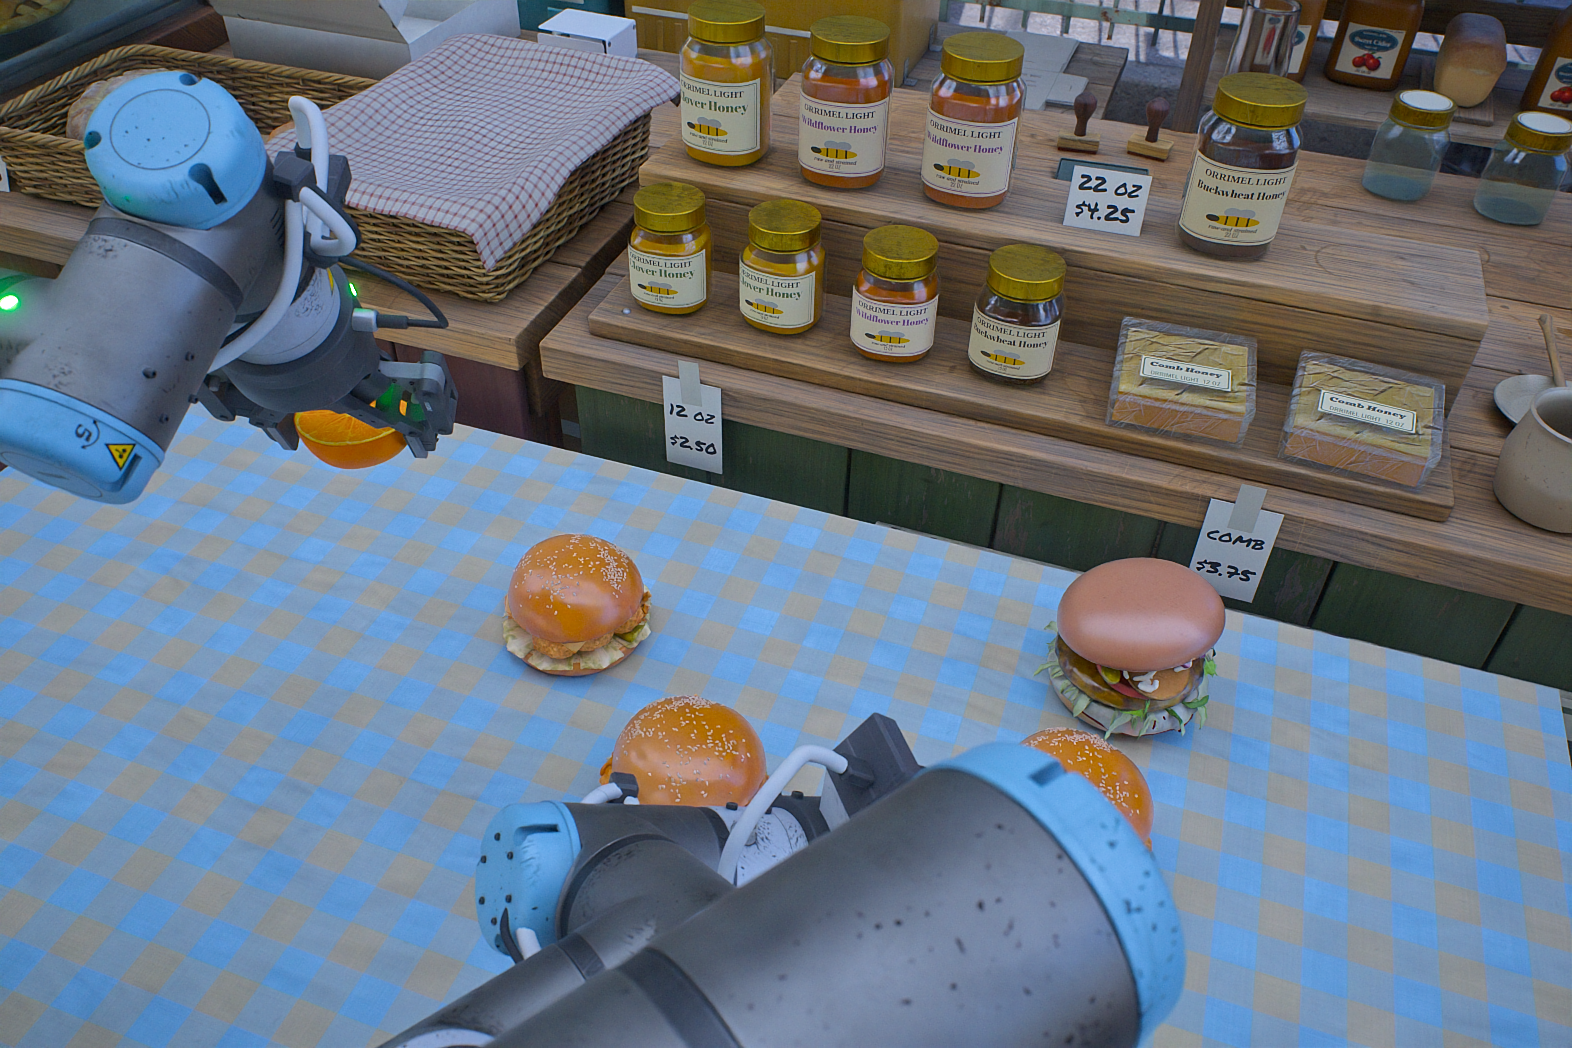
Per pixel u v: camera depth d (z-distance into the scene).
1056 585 1.001
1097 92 2.713
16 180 1.344
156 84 0.485
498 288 1.157
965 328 1.115
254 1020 0.715
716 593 0.987
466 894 0.779
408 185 1.127
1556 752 0.881
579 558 0.907
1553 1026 0.726
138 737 0.868
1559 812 0.842
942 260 1.097
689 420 1.111
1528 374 1.114
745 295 1.087
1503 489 0.959
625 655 0.921
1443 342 0.989
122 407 0.467
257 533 1.031
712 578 1.000
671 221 1.062
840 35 1.048
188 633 0.944
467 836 0.811
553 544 0.918
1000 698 0.909
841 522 1.055
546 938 0.498
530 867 0.493
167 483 1.078
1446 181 1.407
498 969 0.741
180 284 0.483
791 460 1.135
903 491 1.112
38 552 1.009
